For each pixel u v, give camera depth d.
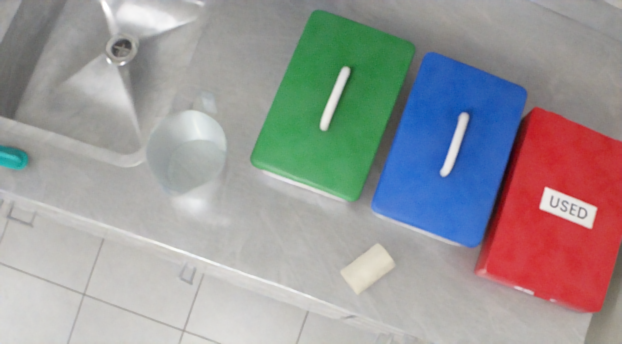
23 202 1.438
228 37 1.263
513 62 1.293
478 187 1.189
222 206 1.264
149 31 1.436
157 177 1.257
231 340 2.160
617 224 1.218
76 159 1.249
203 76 1.261
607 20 1.244
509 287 1.288
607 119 1.304
